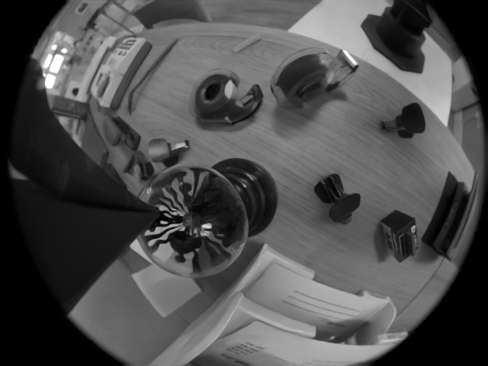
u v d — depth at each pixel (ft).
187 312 0.705
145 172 0.752
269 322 0.226
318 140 0.546
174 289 0.574
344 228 0.493
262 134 0.612
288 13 3.023
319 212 0.530
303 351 0.174
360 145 0.493
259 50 0.634
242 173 0.516
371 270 0.424
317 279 0.502
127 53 0.773
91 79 1.287
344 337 0.337
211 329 0.169
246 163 0.561
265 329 0.216
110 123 0.719
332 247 0.500
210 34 0.736
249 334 0.226
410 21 0.323
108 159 1.006
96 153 0.992
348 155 0.508
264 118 0.612
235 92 0.612
